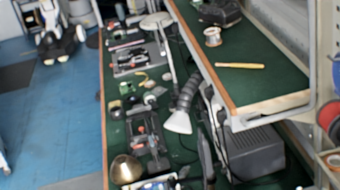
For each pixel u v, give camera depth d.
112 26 2.192
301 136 1.377
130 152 1.595
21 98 4.003
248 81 1.043
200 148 1.050
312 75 0.933
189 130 1.281
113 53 2.450
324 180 1.129
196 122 1.696
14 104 3.923
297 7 1.211
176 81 1.868
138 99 1.937
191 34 1.380
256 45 1.208
